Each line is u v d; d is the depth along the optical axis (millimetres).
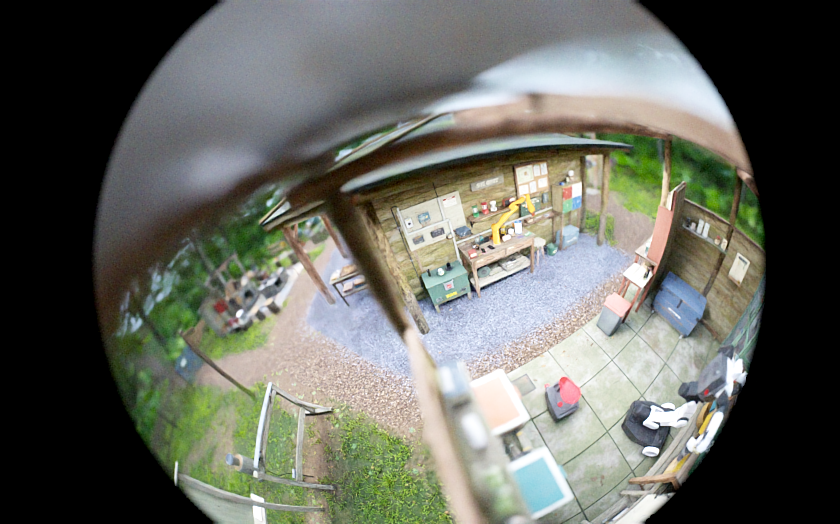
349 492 1052
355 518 740
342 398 2240
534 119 636
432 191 2700
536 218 3261
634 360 1331
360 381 2451
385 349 2871
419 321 2745
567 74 5580
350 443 1641
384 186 1821
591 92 240
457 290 3065
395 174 1321
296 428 1818
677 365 838
